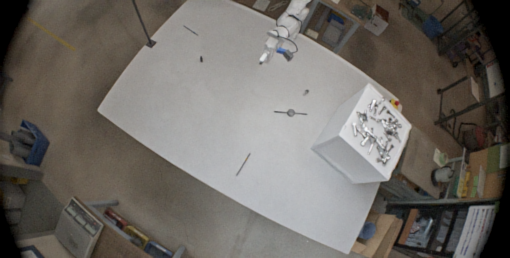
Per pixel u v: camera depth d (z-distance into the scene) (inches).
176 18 59.42
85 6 95.79
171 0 100.89
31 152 66.02
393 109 43.83
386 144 41.53
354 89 60.56
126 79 53.67
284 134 55.13
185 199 81.47
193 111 53.85
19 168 56.05
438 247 50.71
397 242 68.42
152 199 79.83
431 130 102.46
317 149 53.23
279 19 40.83
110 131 83.26
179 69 55.85
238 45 59.26
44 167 74.76
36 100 80.52
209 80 56.05
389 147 42.17
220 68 57.11
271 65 58.94
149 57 55.73
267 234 81.92
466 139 99.92
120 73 89.15
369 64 105.28
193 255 76.89
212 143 52.72
